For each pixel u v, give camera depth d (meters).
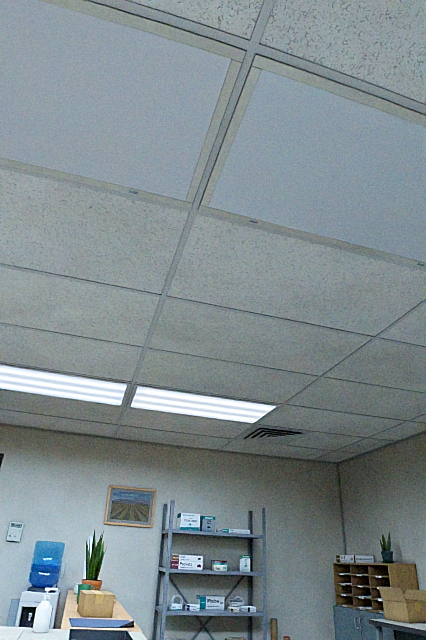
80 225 1.616
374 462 4.452
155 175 1.379
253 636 3.948
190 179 1.387
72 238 1.685
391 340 2.308
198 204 1.490
